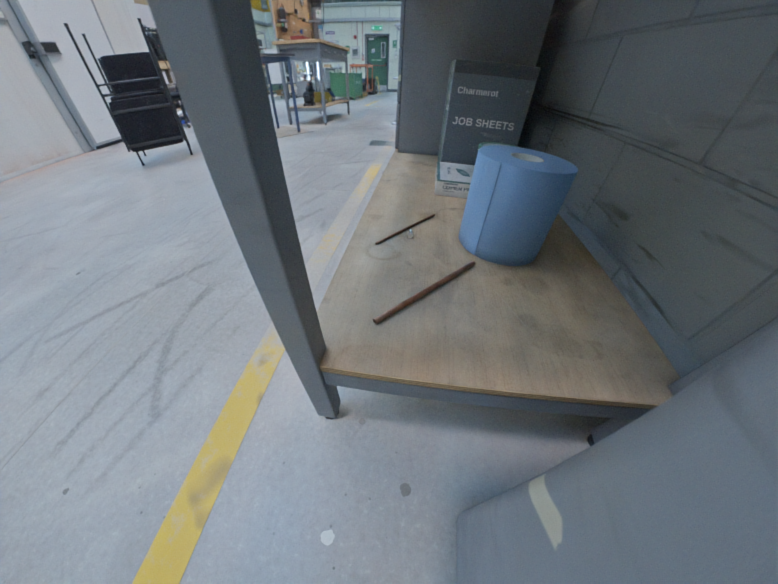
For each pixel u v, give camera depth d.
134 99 1.524
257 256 0.204
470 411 0.506
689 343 0.355
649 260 0.445
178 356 0.576
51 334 0.602
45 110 2.035
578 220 0.691
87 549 0.307
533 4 0.715
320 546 0.344
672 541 0.071
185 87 0.119
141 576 0.295
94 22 2.141
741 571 0.050
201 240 0.965
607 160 0.576
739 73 0.281
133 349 0.583
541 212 0.424
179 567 0.309
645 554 0.080
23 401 0.461
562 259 0.540
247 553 0.331
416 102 0.998
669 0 0.380
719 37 0.302
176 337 0.617
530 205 0.416
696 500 0.067
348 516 0.375
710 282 0.329
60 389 0.491
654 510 0.080
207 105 0.125
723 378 0.068
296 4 2.590
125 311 0.676
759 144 0.264
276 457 0.434
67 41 1.972
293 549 0.339
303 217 1.105
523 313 0.415
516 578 0.168
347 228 1.035
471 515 0.304
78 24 2.013
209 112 0.128
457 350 0.360
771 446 0.051
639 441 0.094
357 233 0.588
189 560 0.317
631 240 0.493
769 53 0.241
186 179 1.538
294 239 0.221
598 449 0.121
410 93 0.977
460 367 0.340
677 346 0.373
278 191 0.182
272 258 0.203
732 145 0.299
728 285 0.303
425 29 0.816
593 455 0.122
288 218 0.204
